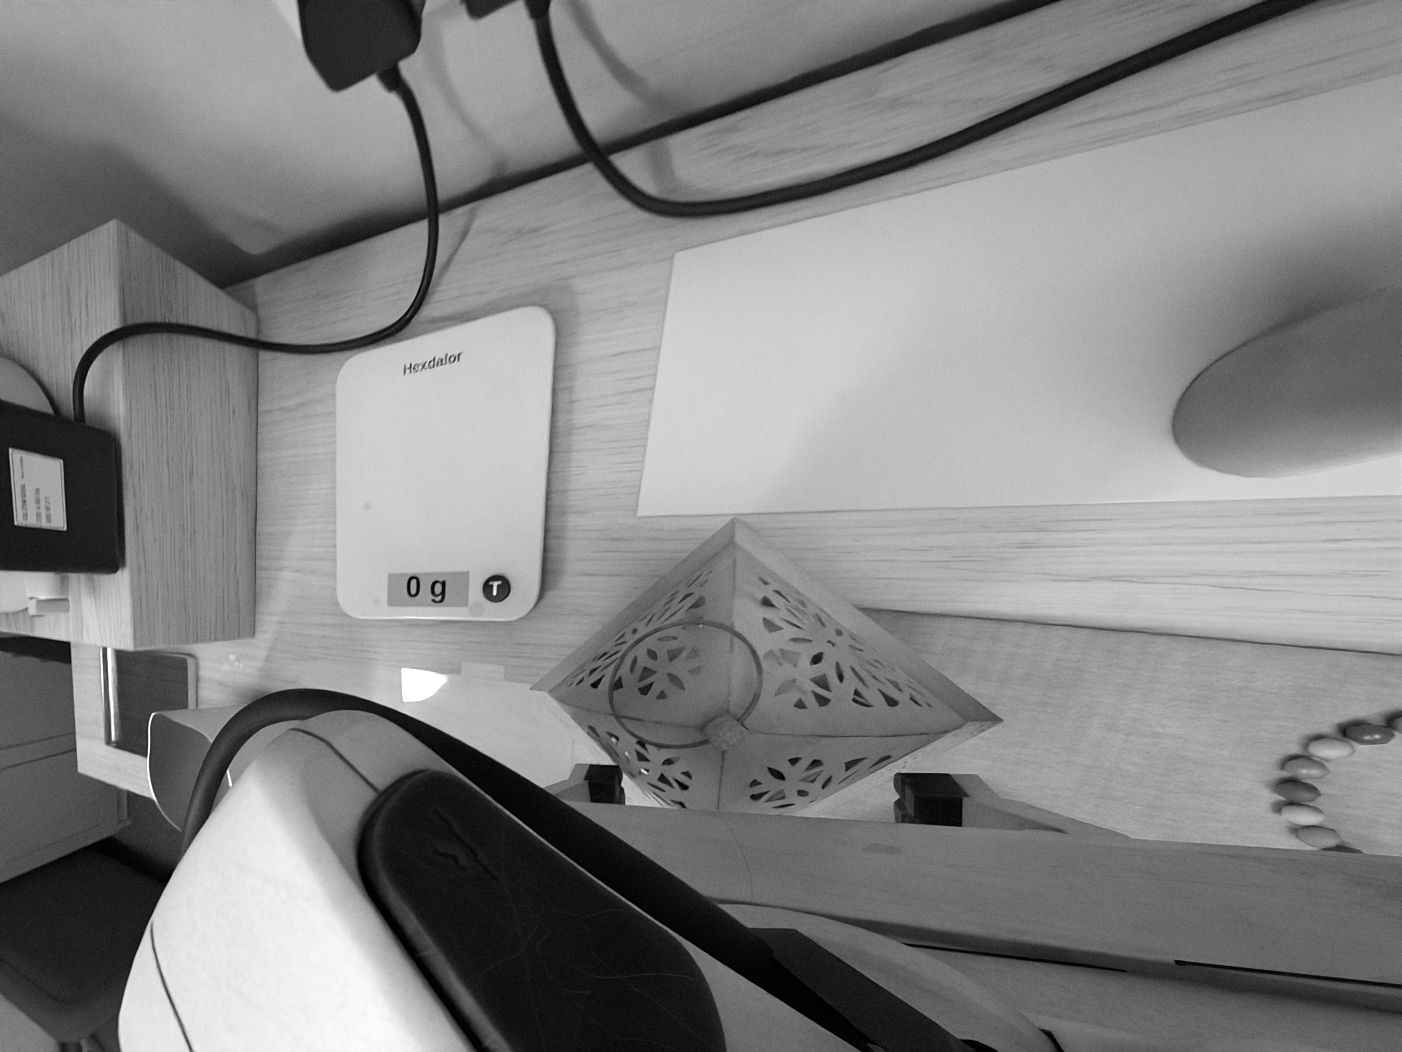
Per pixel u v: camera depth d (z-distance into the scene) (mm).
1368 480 191
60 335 360
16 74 282
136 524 359
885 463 255
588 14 242
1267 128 192
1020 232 224
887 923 89
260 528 461
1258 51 192
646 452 305
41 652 746
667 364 294
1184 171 202
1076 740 234
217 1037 50
